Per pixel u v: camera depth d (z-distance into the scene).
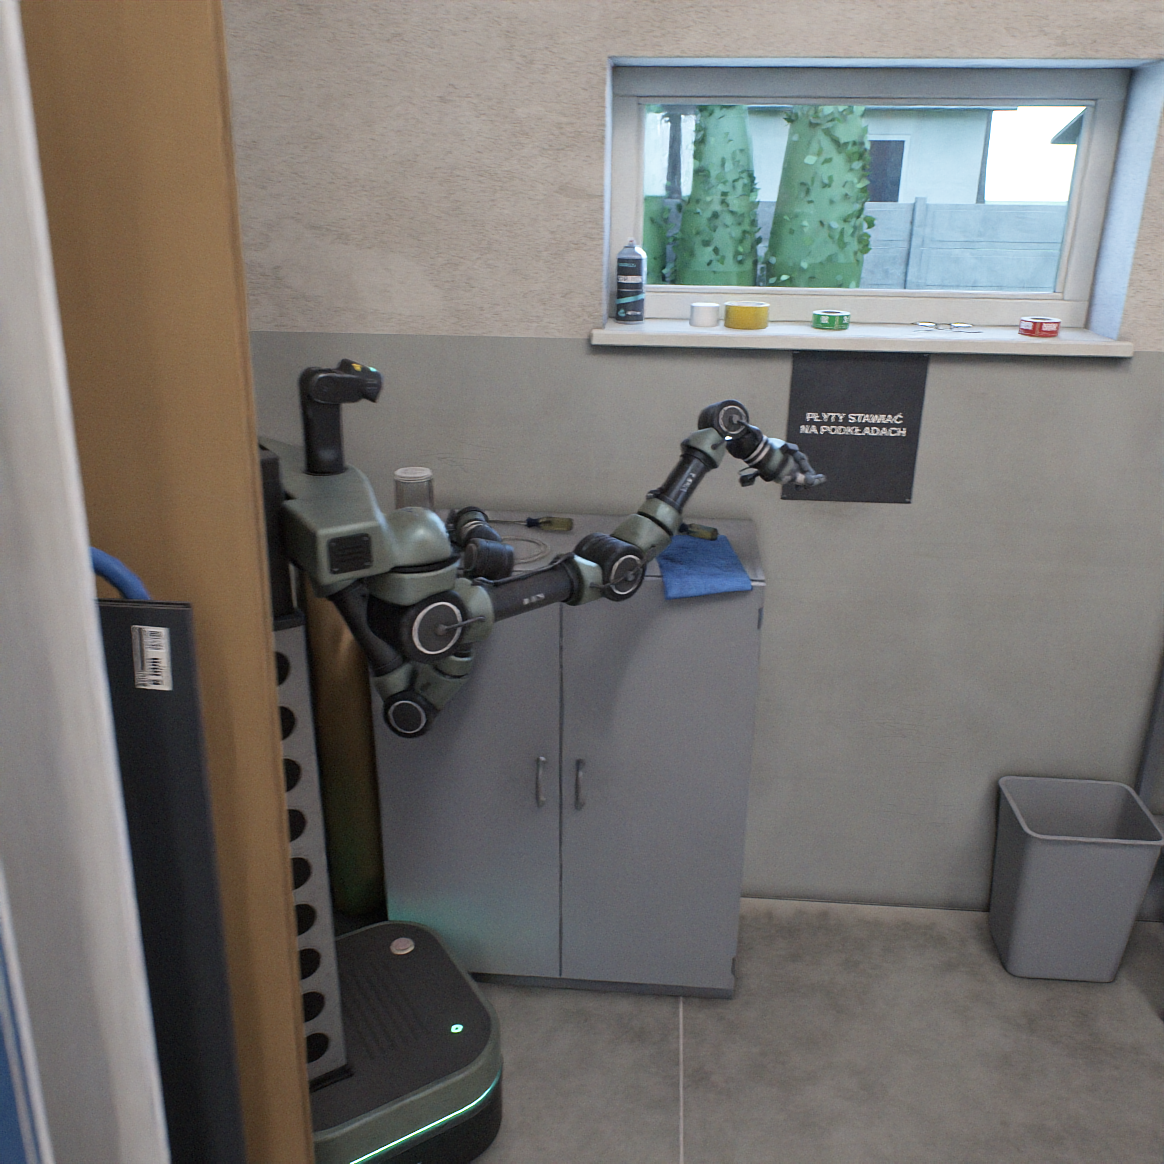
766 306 2.280
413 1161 1.887
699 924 2.318
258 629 1.237
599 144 2.123
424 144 2.149
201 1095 1.248
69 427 0.840
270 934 1.366
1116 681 2.459
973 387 2.239
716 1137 2.070
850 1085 2.191
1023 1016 2.377
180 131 1.077
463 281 2.243
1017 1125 2.104
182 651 1.078
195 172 1.088
